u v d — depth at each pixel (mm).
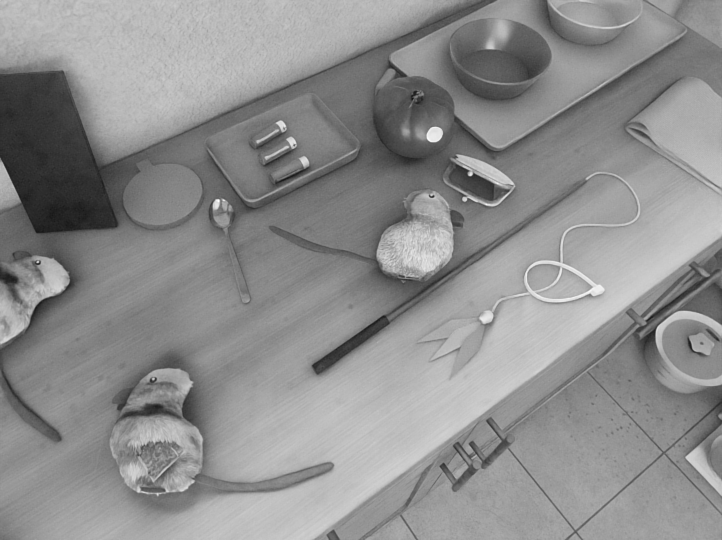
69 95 529
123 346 553
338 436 510
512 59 774
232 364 545
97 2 535
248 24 652
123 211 640
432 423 517
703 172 674
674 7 1283
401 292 590
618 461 1328
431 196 585
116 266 601
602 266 610
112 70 595
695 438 1360
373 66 777
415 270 554
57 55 550
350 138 683
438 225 568
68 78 573
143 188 645
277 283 593
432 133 635
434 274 561
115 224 623
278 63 721
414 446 506
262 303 580
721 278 1565
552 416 1383
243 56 680
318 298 584
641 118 704
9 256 606
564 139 710
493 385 538
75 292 584
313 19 702
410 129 637
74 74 574
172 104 671
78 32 545
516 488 1293
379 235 628
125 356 547
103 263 603
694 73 780
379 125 659
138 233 624
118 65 595
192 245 617
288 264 606
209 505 478
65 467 492
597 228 637
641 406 1400
